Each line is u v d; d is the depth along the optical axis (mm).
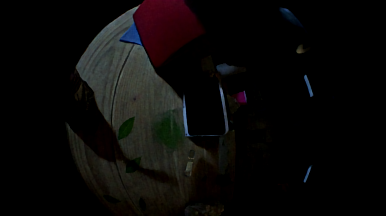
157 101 185
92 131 54
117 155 88
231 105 384
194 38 112
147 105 162
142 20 93
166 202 124
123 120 114
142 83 155
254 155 2412
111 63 87
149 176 126
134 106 137
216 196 323
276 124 2103
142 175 114
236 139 2903
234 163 666
